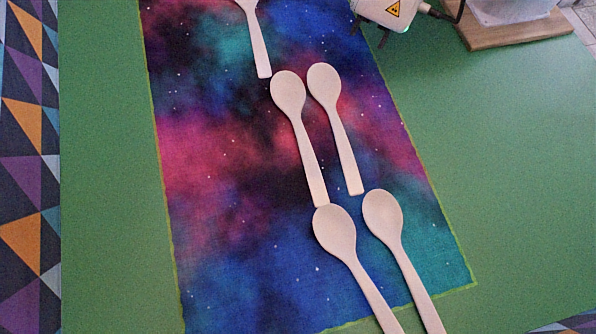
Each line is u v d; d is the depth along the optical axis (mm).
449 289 387
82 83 455
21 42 383
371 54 518
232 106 460
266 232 396
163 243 381
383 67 511
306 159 426
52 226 363
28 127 359
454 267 398
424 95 497
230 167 424
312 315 364
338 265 387
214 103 459
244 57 495
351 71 502
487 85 515
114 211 391
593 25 1944
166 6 522
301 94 468
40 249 334
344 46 520
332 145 449
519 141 478
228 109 458
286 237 395
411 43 536
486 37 540
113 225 385
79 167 408
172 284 365
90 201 393
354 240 391
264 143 442
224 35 508
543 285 399
